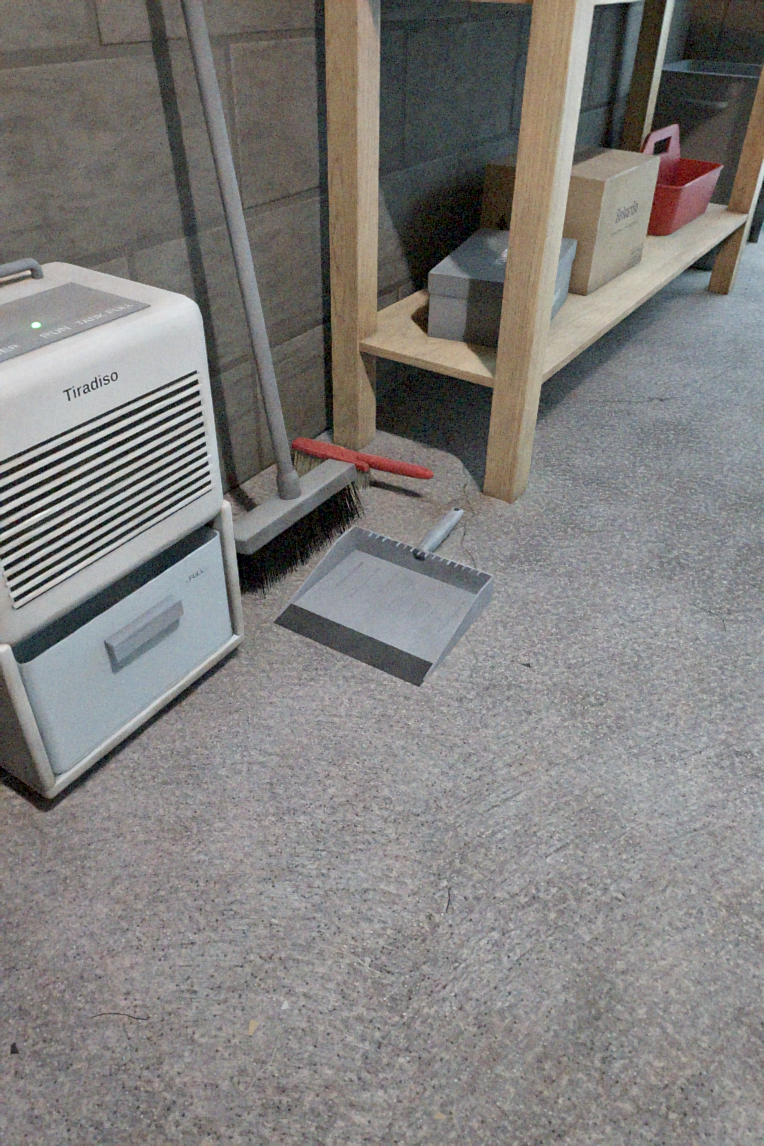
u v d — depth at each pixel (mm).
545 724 1049
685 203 2059
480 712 1064
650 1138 684
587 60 2083
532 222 1195
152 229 1140
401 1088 711
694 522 1428
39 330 745
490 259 1497
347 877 872
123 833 910
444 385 1859
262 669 1120
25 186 967
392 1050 736
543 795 961
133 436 814
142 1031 745
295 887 862
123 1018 754
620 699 1086
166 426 844
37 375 704
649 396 1831
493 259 1497
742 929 833
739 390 1865
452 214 1792
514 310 1278
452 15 1545
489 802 952
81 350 736
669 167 2210
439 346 1466
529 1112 698
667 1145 681
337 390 1560
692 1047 742
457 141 1708
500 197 1692
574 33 1051
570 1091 712
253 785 965
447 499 1474
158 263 1169
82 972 787
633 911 846
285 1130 685
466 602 1237
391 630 1182
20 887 856
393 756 1003
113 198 1072
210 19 1101
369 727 1040
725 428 1714
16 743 861
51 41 934
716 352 2040
